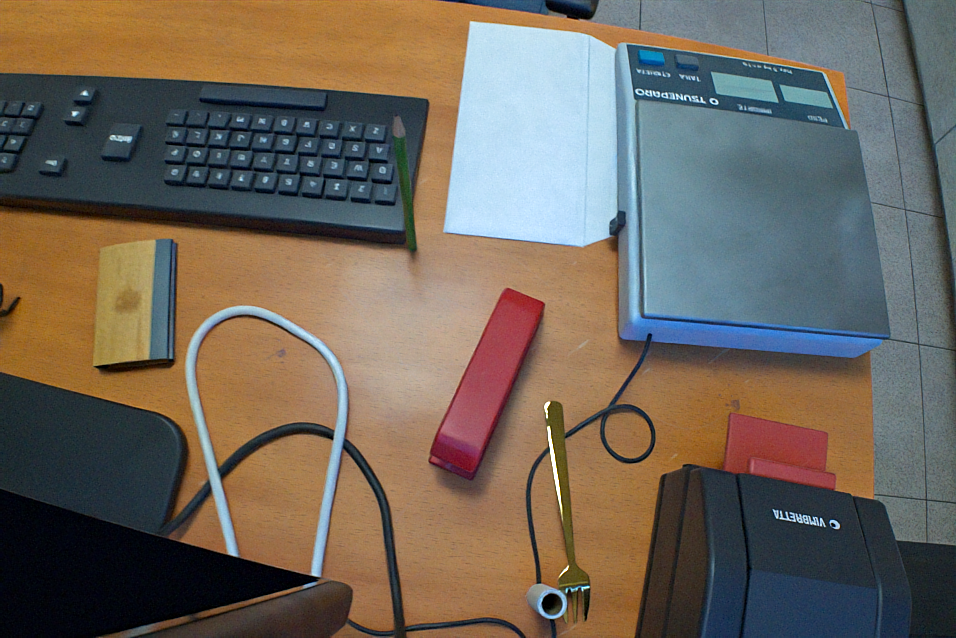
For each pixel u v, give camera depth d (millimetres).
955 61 1313
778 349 483
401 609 415
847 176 481
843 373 490
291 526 441
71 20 580
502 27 580
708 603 320
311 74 562
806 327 439
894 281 1350
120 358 460
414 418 469
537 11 975
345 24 582
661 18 1561
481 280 504
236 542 436
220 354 478
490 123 543
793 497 366
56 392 450
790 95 532
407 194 428
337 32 579
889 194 1423
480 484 455
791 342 465
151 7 586
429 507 449
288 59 567
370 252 509
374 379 477
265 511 444
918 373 1283
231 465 448
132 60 564
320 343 477
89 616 115
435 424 468
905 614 319
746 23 1571
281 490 449
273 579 258
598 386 481
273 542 437
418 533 443
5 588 116
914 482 1208
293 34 577
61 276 494
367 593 429
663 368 487
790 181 477
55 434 440
